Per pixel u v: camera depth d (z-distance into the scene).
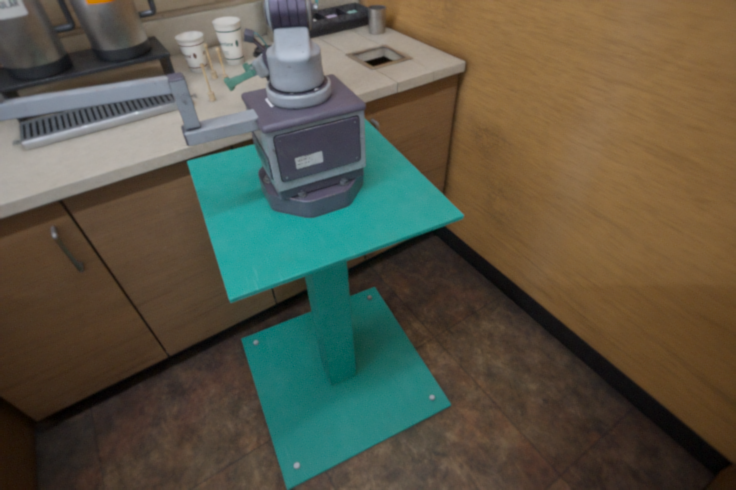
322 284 1.109
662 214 1.088
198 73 1.405
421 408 1.431
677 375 1.243
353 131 0.793
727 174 0.930
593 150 1.180
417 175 0.964
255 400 1.480
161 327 1.396
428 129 1.553
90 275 1.143
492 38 1.317
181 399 1.490
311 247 0.800
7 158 1.039
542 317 1.648
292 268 0.761
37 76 1.099
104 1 1.085
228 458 1.342
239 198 0.918
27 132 1.085
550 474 1.284
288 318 1.735
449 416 1.422
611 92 1.072
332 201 0.856
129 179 1.049
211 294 1.434
